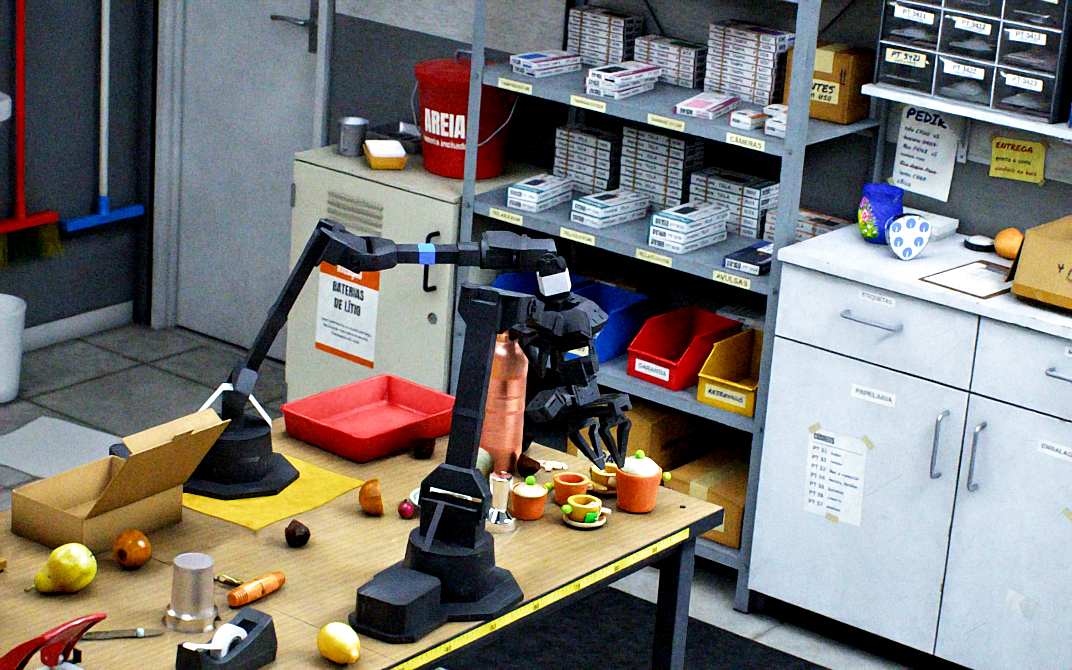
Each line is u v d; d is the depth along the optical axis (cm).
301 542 367.0
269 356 720.5
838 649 558.8
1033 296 510.7
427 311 612.0
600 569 369.8
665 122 558.6
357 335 628.2
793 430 549.9
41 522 360.7
